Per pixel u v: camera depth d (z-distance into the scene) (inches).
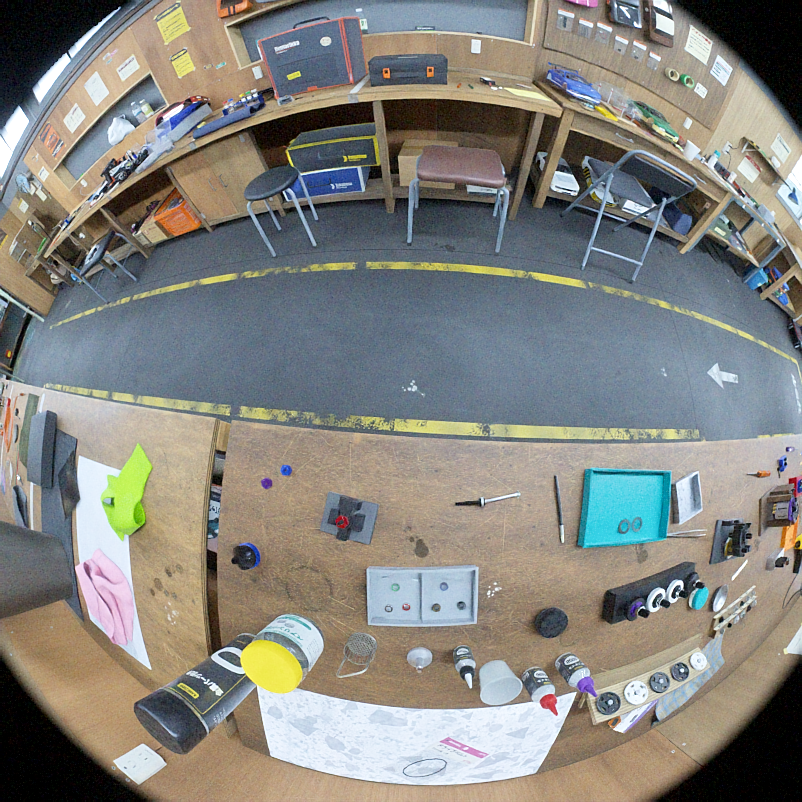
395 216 57.12
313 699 8.63
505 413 42.61
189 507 12.13
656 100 23.60
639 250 52.21
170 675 8.36
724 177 25.81
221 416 45.50
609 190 36.15
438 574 10.71
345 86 31.88
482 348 46.04
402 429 42.95
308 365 47.14
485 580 10.52
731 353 42.10
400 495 11.93
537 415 42.14
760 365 39.93
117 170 37.18
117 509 11.05
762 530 7.70
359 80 33.23
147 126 33.66
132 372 50.73
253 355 48.63
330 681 9.12
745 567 7.46
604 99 32.15
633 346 44.49
